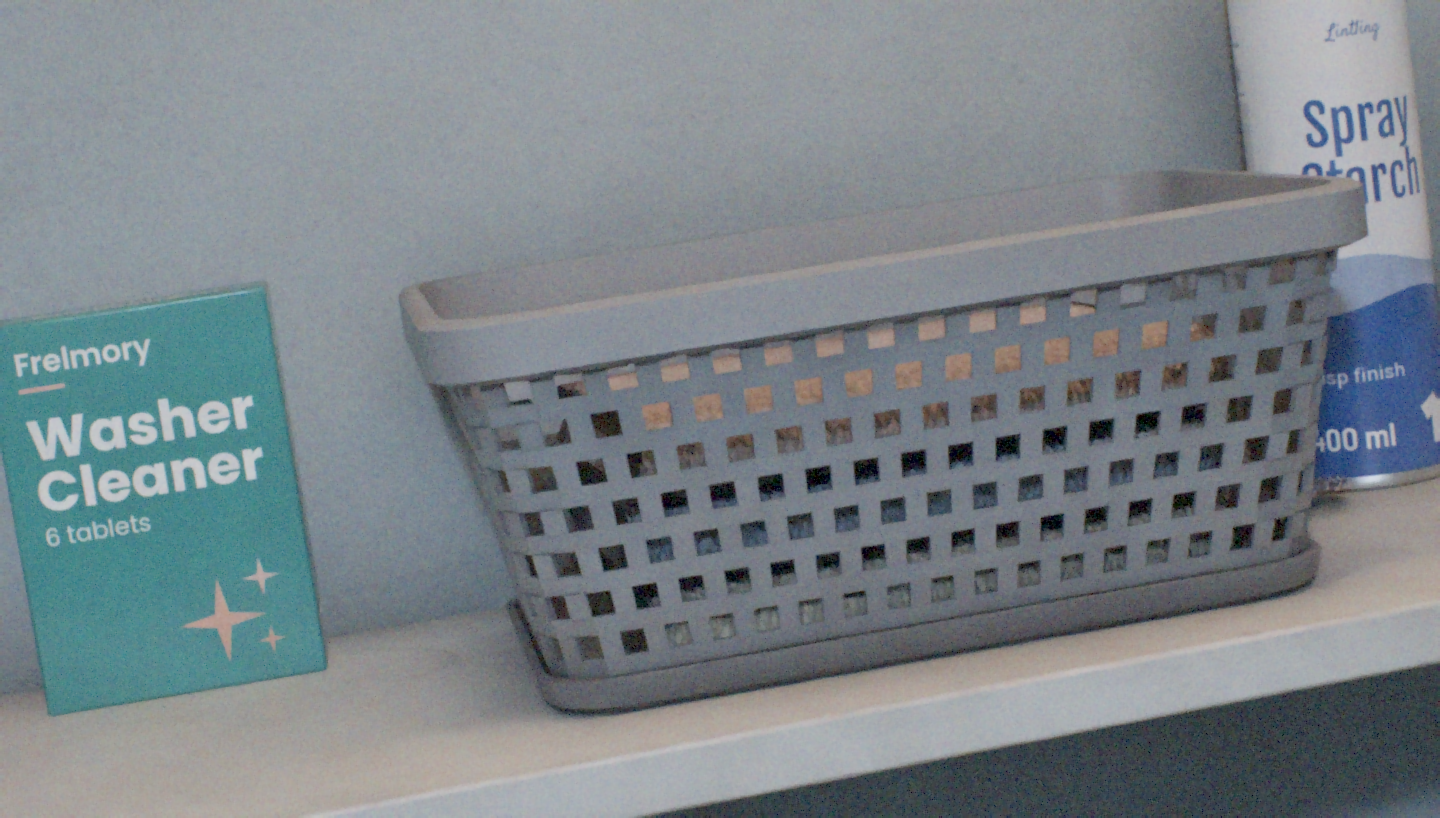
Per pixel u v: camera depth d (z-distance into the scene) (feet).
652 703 2.847
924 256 2.757
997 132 3.597
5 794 2.889
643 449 2.781
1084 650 2.826
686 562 2.821
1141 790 3.727
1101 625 2.907
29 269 3.383
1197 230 2.793
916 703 2.725
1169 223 2.788
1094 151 3.624
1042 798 3.701
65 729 3.169
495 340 2.708
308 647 3.277
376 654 3.339
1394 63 3.406
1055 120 3.610
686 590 2.891
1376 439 3.443
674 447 2.786
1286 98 3.411
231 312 3.222
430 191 3.466
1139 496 2.883
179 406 3.227
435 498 3.506
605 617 2.824
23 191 3.373
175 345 3.219
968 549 2.924
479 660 3.215
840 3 3.540
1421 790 3.805
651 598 2.882
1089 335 2.826
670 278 3.426
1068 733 2.758
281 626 3.271
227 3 3.396
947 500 2.899
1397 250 3.421
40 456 3.213
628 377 3.263
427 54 3.448
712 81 3.519
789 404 2.793
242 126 3.414
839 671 2.873
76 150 3.380
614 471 2.782
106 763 2.964
